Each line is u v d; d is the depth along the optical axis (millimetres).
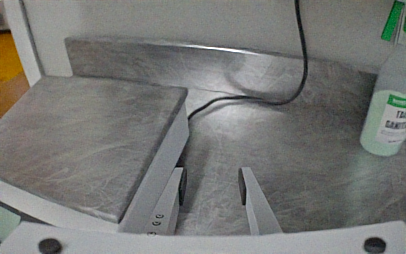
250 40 529
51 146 357
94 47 616
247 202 160
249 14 498
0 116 2073
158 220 129
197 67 573
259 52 517
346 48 476
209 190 425
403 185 397
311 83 517
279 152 469
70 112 407
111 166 329
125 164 330
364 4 417
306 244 67
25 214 314
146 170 331
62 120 395
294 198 404
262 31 510
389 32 337
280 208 394
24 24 643
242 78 557
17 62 2756
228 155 471
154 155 348
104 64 637
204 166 458
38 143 363
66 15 610
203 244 70
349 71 478
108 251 66
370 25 435
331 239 68
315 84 516
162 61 588
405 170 417
